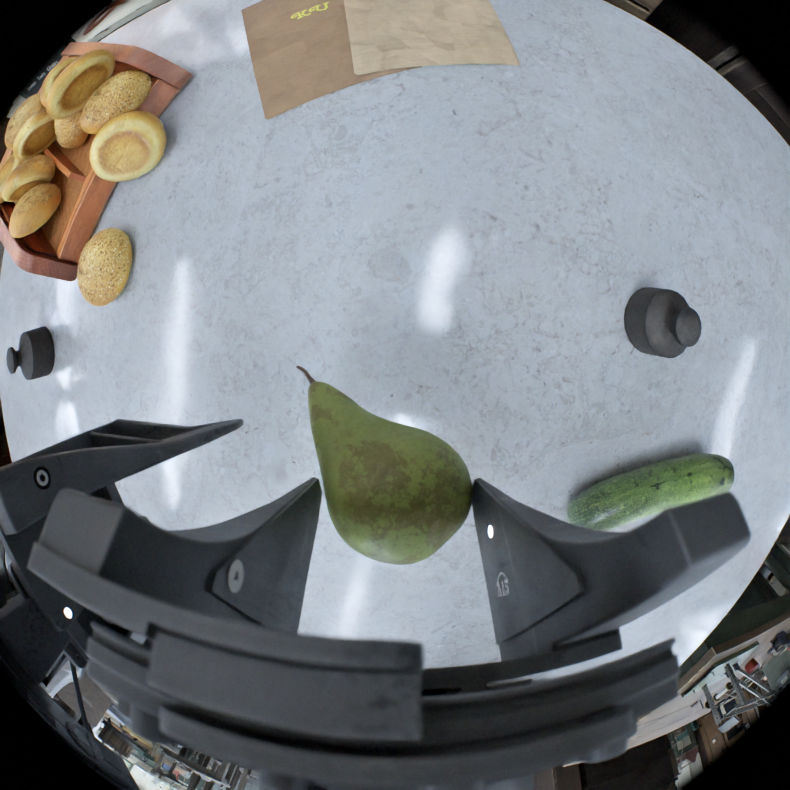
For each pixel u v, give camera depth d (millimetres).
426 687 58
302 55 179
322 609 305
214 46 173
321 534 279
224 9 154
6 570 68
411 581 284
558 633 63
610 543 50
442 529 129
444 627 298
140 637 324
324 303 232
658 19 214
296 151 206
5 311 269
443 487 130
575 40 151
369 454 137
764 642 286
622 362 222
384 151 202
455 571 277
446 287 223
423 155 201
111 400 272
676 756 948
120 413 274
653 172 181
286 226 221
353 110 194
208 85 188
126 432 143
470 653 308
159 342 251
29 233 164
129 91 137
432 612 293
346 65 181
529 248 211
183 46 170
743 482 233
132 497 300
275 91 190
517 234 209
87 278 205
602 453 240
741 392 213
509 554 99
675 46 119
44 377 281
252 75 186
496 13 152
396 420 248
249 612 71
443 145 197
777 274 176
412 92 187
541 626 73
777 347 195
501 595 103
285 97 191
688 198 180
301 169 209
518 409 238
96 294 216
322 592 298
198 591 52
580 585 57
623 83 159
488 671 60
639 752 841
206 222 223
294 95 191
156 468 284
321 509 273
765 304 188
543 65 167
